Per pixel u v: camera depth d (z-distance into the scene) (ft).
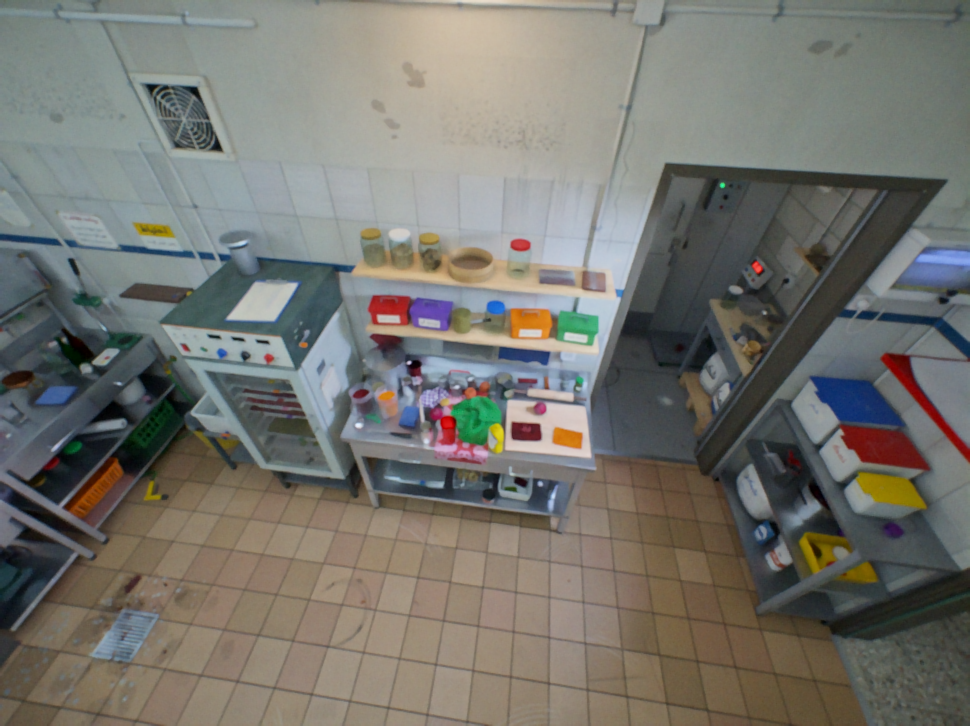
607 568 8.169
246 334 5.545
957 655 7.257
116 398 8.786
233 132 5.559
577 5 4.148
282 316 5.746
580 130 4.996
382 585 7.863
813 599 7.554
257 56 4.896
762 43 4.228
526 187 5.561
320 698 6.626
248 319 5.657
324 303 6.552
